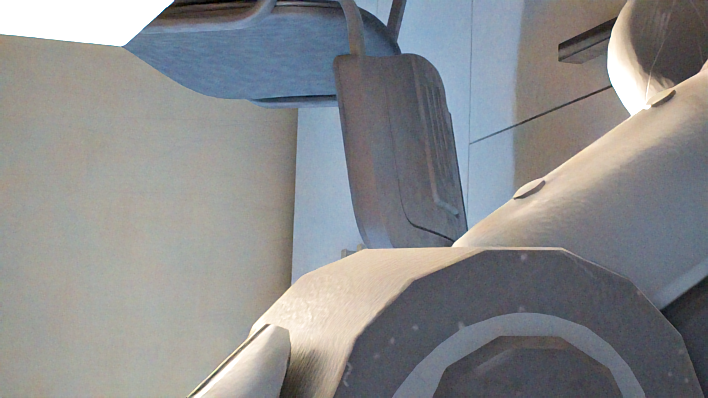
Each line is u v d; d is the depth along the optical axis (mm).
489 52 3121
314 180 3903
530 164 2939
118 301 3921
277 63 2927
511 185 2998
